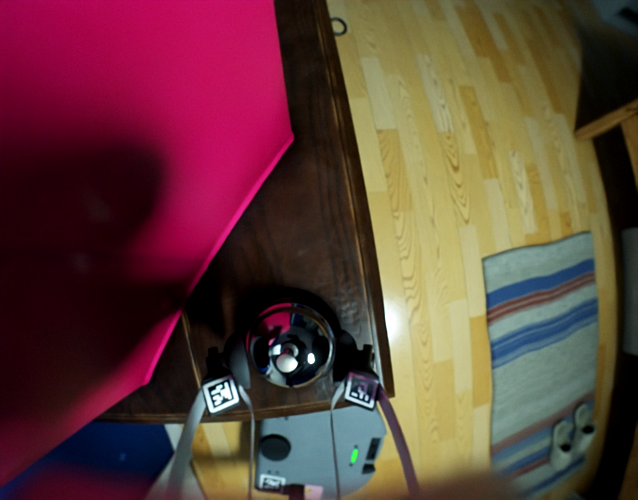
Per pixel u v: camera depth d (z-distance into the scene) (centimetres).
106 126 6.0
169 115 8.3
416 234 75.0
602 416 82.2
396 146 74.9
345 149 22.9
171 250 14.5
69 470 28.4
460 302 75.9
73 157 5.4
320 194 22.5
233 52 9.0
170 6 5.1
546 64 81.2
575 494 79.4
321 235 22.5
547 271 78.1
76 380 9.5
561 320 78.6
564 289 78.9
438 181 75.8
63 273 7.0
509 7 80.6
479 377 76.4
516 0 81.2
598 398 81.7
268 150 18.7
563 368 78.9
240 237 22.0
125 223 9.4
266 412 22.1
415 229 75.0
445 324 75.5
